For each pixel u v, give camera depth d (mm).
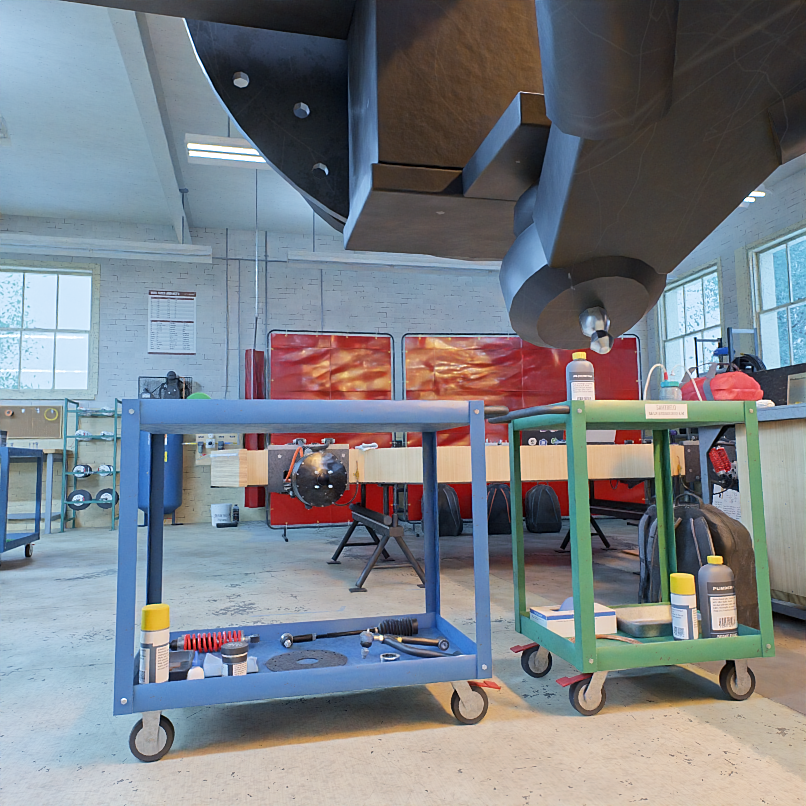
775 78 120
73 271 8082
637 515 4251
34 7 4406
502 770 1469
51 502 7113
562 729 1686
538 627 1996
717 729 1679
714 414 1889
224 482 3338
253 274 8496
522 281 161
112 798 1384
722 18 109
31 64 5013
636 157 130
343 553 5042
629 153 129
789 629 2641
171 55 4914
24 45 4793
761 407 2758
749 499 2856
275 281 8551
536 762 1506
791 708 1816
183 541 6072
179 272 8292
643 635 2005
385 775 1455
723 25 110
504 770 1469
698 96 121
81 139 6141
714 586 1898
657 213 143
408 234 214
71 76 5166
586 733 1661
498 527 6162
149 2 215
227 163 5024
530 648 2084
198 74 5151
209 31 235
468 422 1748
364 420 1686
